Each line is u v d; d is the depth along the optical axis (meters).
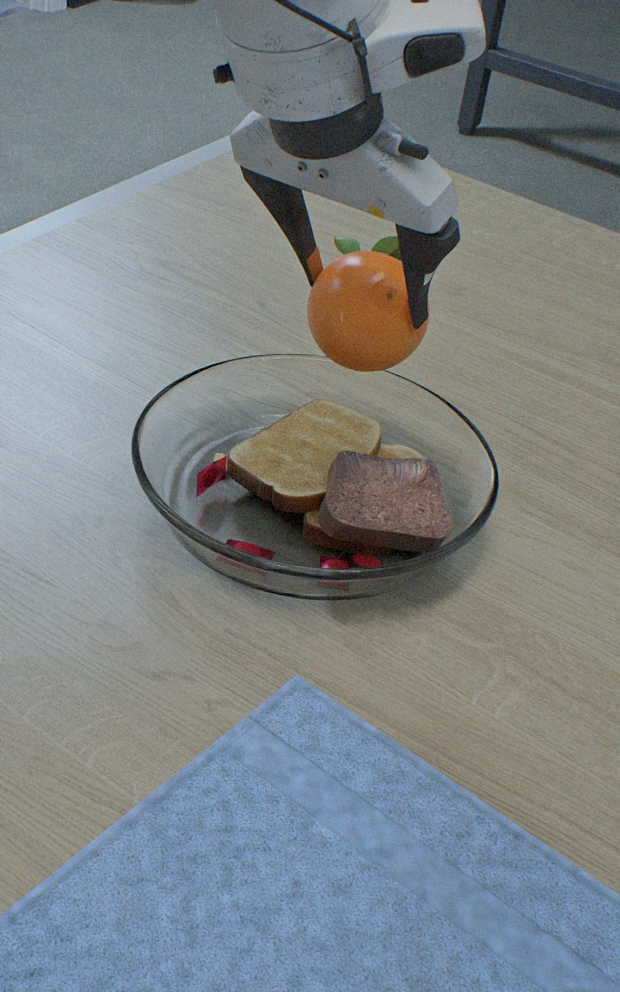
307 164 0.780
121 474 1.007
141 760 0.792
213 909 0.709
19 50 3.741
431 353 1.158
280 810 0.762
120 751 0.797
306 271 0.891
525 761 0.803
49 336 1.154
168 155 3.241
